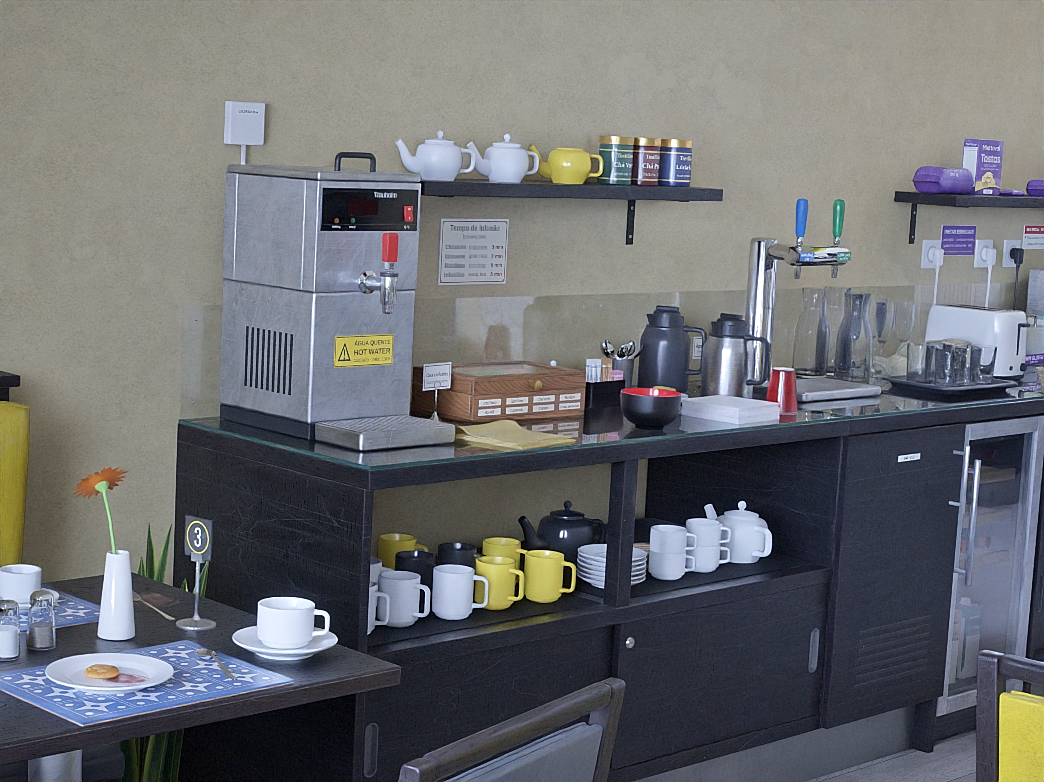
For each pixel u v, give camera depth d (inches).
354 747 144.29
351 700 144.14
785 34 204.78
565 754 91.72
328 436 149.62
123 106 150.88
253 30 158.31
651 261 195.01
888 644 189.48
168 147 154.20
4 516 141.42
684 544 172.93
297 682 107.09
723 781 178.74
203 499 156.07
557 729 160.87
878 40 216.00
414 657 147.28
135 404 155.24
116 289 152.62
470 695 153.38
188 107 154.99
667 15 191.92
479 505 182.98
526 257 182.96
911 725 199.12
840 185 214.66
